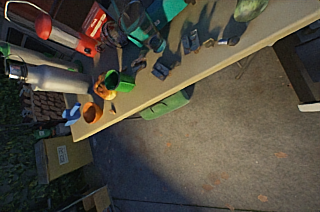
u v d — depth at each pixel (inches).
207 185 36.92
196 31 11.54
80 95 25.17
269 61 29.22
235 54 10.00
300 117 26.37
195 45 10.40
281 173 28.00
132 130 55.20
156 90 14.39
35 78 15.26
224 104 34.55
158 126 47.22
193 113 39.53
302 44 21.32
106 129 66.44
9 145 62.18
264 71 29.73
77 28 30.03
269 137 29.18
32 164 67.05
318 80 20.30
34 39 72.34
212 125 36.30
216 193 35.63
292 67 23.26
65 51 86.72
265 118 29.59
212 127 36.30
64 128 68.44
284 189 27.71
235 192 33.00
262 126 29.90
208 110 36.95
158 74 13.68
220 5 10.60
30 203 60.35
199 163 38.40
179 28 12.76
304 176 26.02
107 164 65.82
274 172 28.66
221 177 34.79
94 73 22.14
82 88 20.00
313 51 20.61
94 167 73.19
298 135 26.53
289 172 27.28
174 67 13.08
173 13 11.97
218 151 35.37
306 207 25.85
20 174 62.02
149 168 49.63
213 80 36.19
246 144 31.68
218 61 10.67
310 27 19.37
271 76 29.01
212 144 36.28
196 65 11.75
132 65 16.50
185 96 34.66
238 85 32.70
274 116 28.69
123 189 58.48
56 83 16.67
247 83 31.60
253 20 9.32
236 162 32.89
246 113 31.70
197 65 11.70
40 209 60.06
